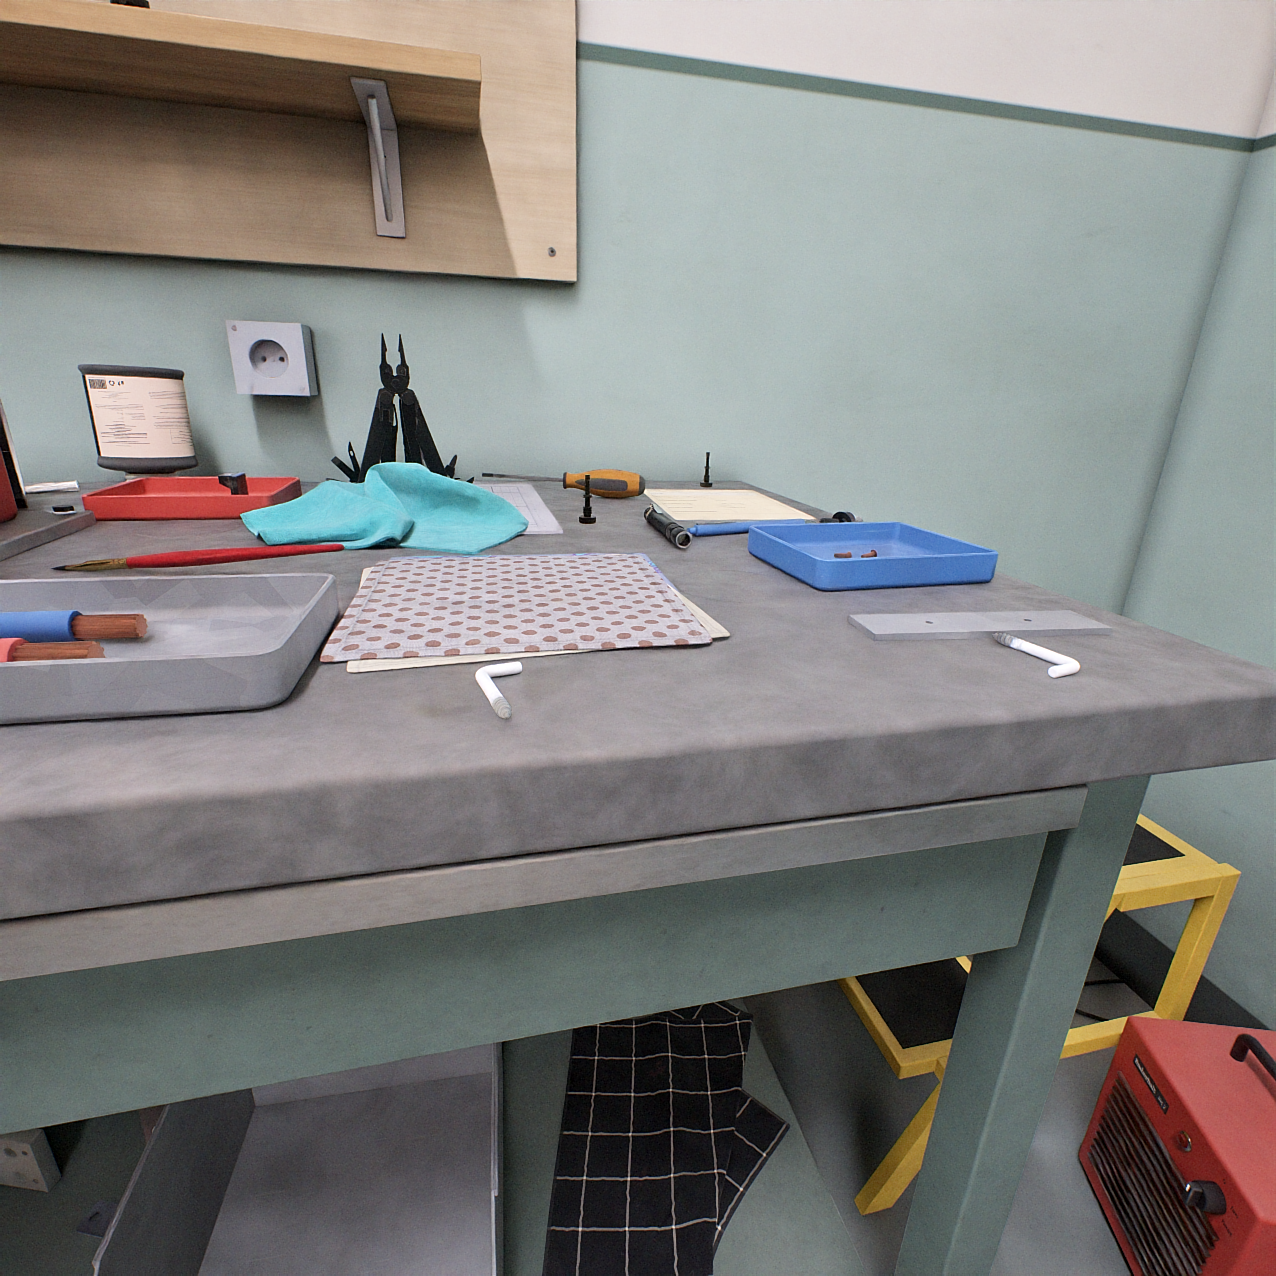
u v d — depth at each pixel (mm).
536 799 244
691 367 930
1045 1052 442
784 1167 800
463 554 520
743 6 804
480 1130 826
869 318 964
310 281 796
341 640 330
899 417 1025
